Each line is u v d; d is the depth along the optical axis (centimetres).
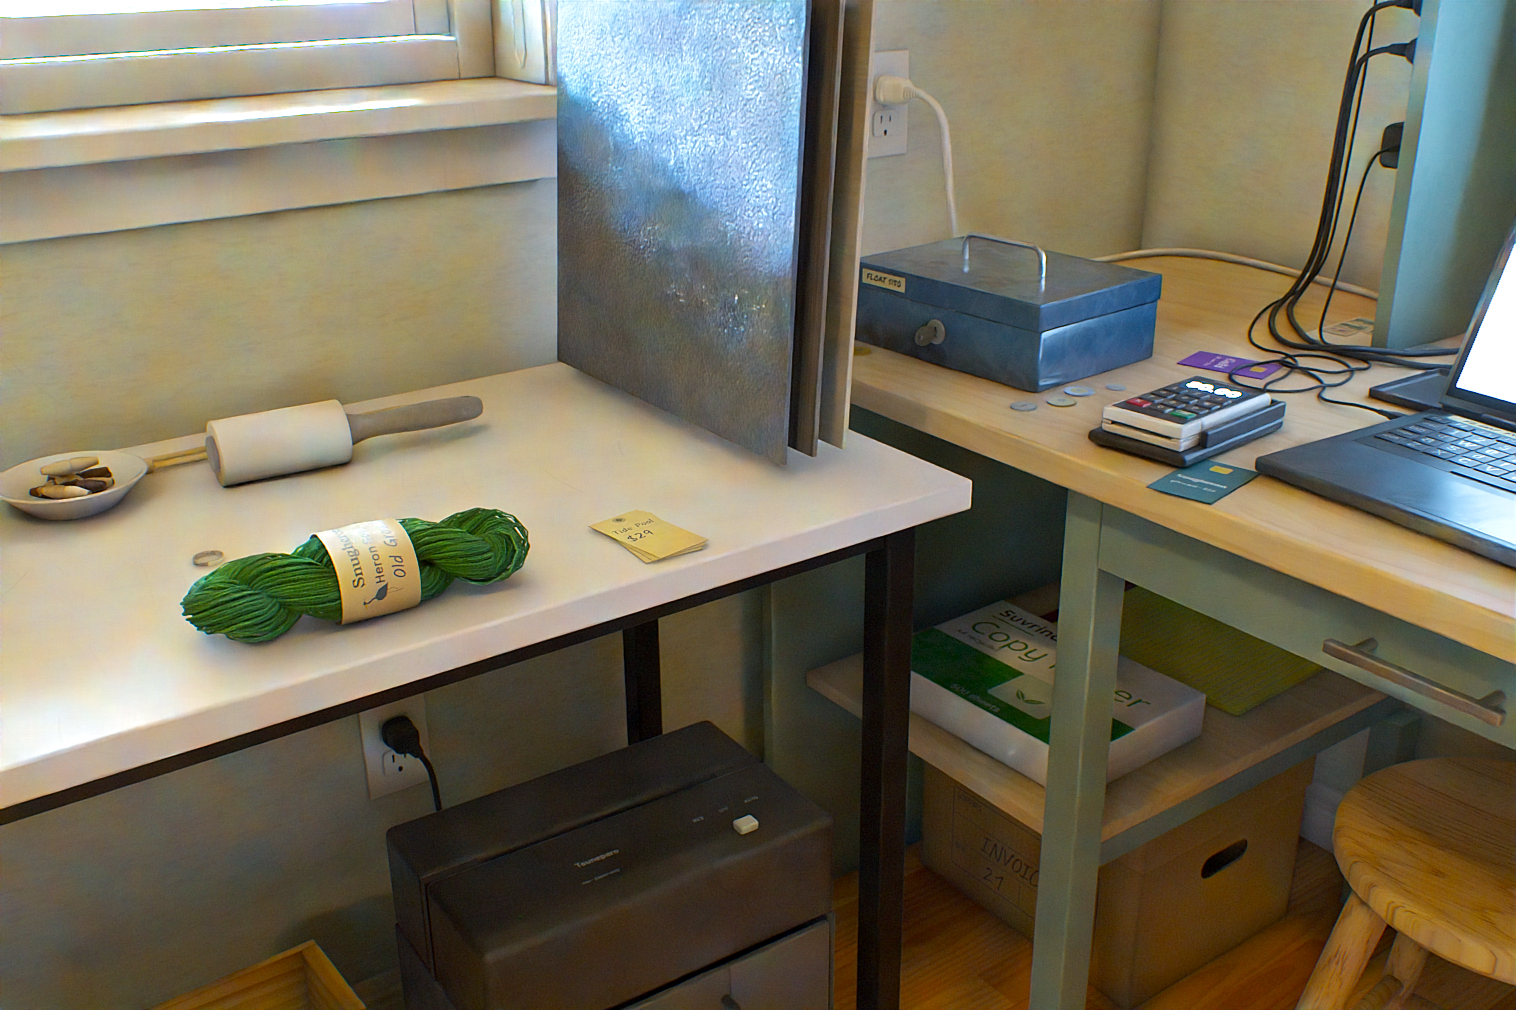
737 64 110.6
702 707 177.2
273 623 89.5
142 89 129.7
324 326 135.4
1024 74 176.7
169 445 125.0
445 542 94.4
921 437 174.7
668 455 121.7
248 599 88.3
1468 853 119.2
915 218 173.5
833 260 114.7
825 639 175.5
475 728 158.8
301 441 116.1
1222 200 186.4
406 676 91.1
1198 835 163.2
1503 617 93.3
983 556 187.7
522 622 95.0
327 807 151.0
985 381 139.7
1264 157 180.1
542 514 110.1
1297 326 153.9
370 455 122.3
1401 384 136.5
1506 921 110.9
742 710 181.2
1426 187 141.2
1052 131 182.4
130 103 129.5
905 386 138.4
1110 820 146.2
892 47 163.9
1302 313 161.5
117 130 116.2
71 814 135.3
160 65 130.0
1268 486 114.1
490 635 93.8
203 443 125.4
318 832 151.2
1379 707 171.4
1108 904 165.2
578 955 115.9
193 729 83.9
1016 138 179.1
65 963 139.4
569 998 116.8
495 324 145.6
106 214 120.5
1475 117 142.5
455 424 129.4
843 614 176.0
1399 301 144.5
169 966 145.9
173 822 141.5
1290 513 109.0
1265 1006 167.4
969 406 132.8
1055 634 172.2
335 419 117.6
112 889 139.9
